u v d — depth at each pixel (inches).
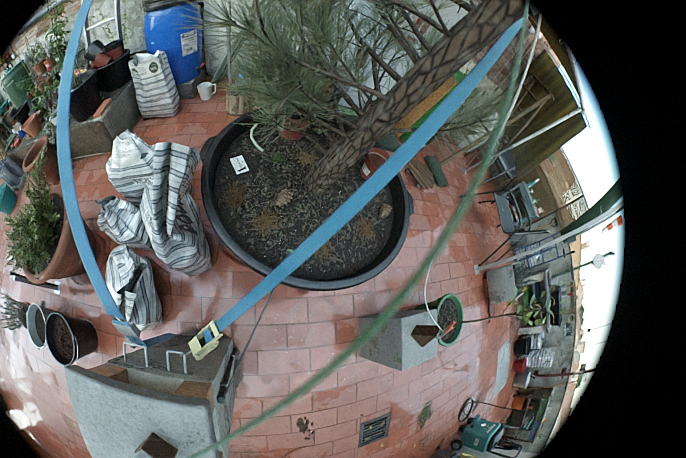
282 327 40.41
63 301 28.98
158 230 21.58
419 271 2.78
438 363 42.55
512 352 48.85
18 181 28.47
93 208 39.35
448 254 56.52
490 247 65.20
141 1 23.12
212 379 14.84
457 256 57.34
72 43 2.69
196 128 54.00
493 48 5.06
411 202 31.17
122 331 13.71
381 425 33.86
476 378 41.85
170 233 21.76
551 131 24.91
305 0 6.69
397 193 33.03
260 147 31.77
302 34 9.70
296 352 38.96
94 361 26.84
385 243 30.66
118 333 31.68
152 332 34.13
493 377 42.64
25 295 23.31
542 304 48.03
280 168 31.61
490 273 53.17
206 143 27.32
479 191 77.96
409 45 8.00
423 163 70.00
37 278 16.02
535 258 54.88
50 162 30.56
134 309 27.09
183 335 35.27
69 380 6.14
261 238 27.09
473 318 50.28
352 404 35.86
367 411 35.39
